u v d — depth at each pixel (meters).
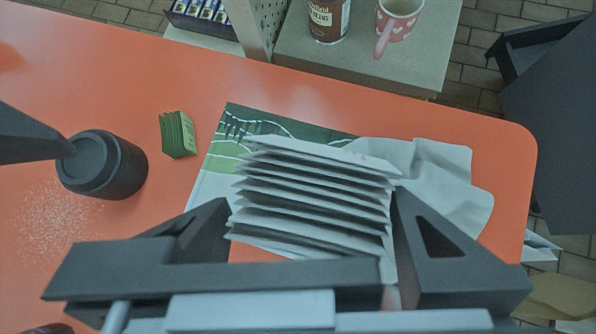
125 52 0.558
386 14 0.525
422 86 0.569
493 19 1.468
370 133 0.483
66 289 0.079
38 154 0.122
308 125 0.494
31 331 0.400
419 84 0.570
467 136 0.469
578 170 0.958
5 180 0.518
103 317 0.090
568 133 0.967
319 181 0.121
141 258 0.083
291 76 0.518
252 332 0.072
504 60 1.230
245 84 0.522
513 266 0.095
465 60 1.431
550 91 1.003
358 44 0.600
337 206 0.119
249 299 0.074
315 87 0.510
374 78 0.589
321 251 0.123
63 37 0.577
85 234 0.484
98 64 0.556
